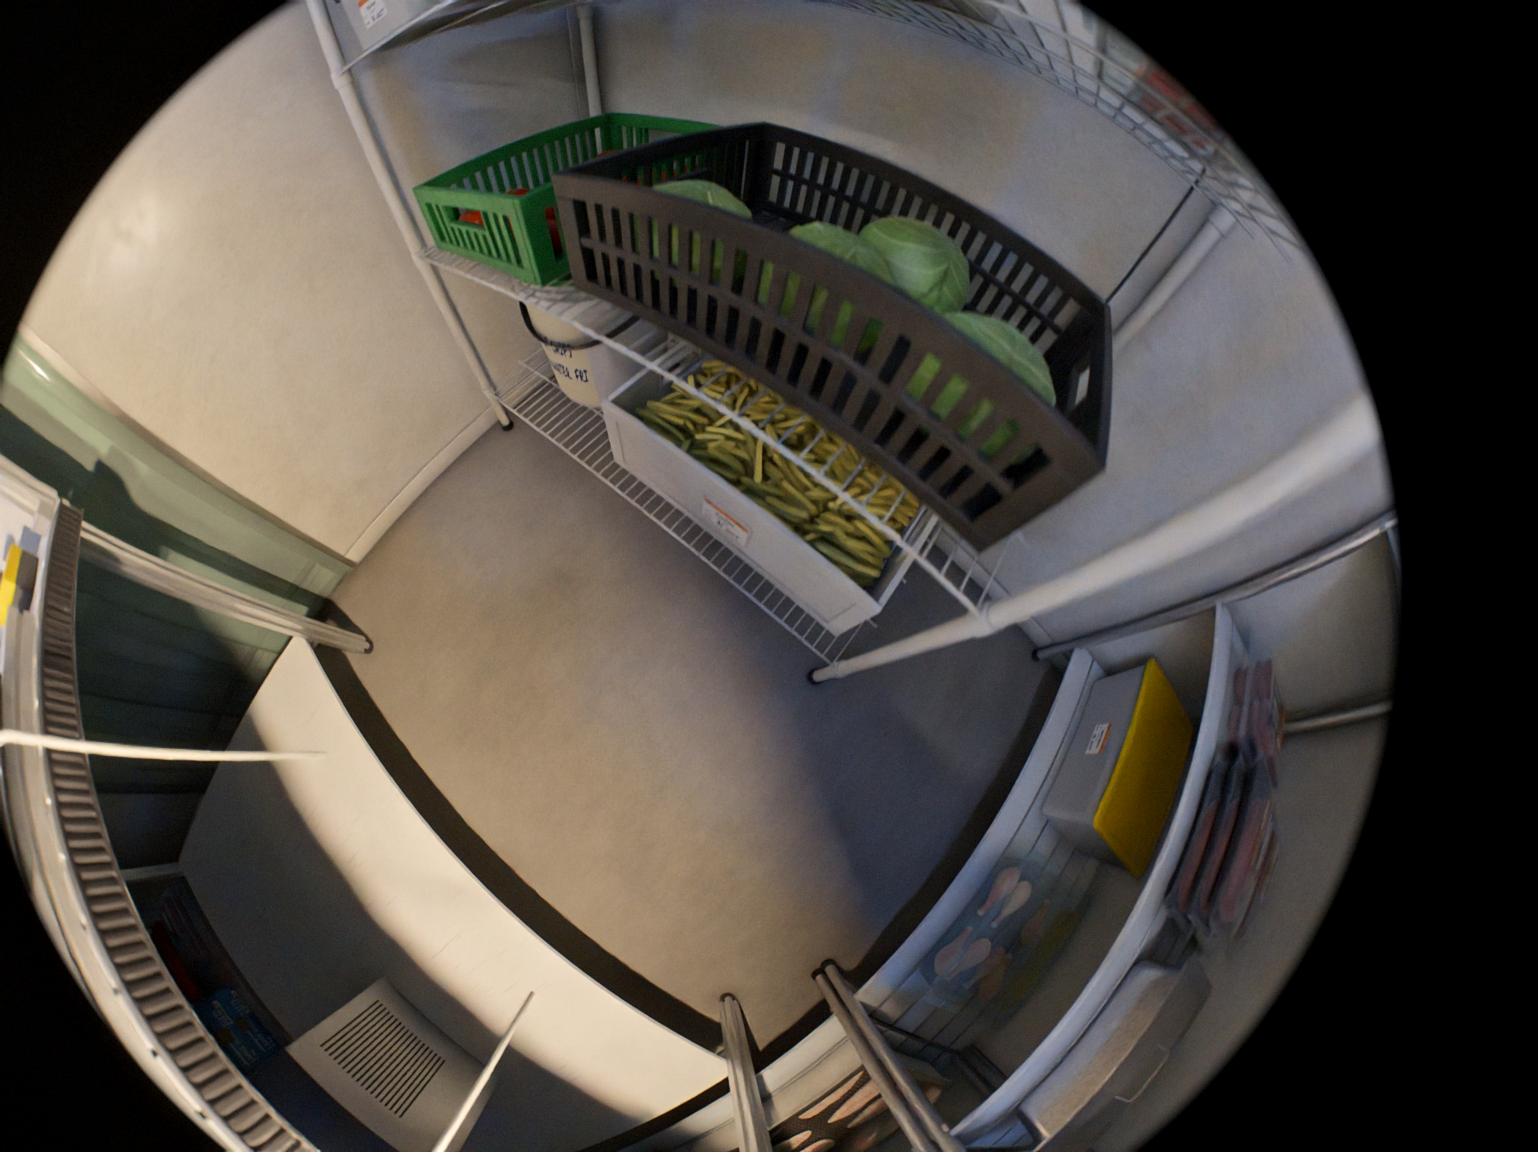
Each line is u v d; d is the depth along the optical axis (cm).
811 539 65.2
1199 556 36.8
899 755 83.5
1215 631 32.7
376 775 59.8
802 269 23.8
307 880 52.2
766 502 67.2
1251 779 16.8
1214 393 21.3
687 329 37.4
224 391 38.5
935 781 81.6
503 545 96.1
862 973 68.6
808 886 75.9
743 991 68.4
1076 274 29.1
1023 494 24.8
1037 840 61.5
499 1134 35.1
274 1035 37.3
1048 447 20.4
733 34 23.9
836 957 70.4
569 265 42.7
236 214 19.6
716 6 19.1
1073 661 71.8
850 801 81.0
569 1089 42.4
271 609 56.4
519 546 96.1
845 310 29.7
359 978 46.6
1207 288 13.3
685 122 40.6
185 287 20.3
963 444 26.5
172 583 32.7
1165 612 49.2
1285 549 18.5
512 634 90.4
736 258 27.0
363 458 77.4
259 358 41.3
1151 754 47.7
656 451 66.5
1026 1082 15.9
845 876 76.3
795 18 17.9
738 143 36.3
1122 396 36.0
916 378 30.4
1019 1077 16.6
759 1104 33.5
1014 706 85.8
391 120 26.5
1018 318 41.9
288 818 55.7
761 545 67.1
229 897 46.9
